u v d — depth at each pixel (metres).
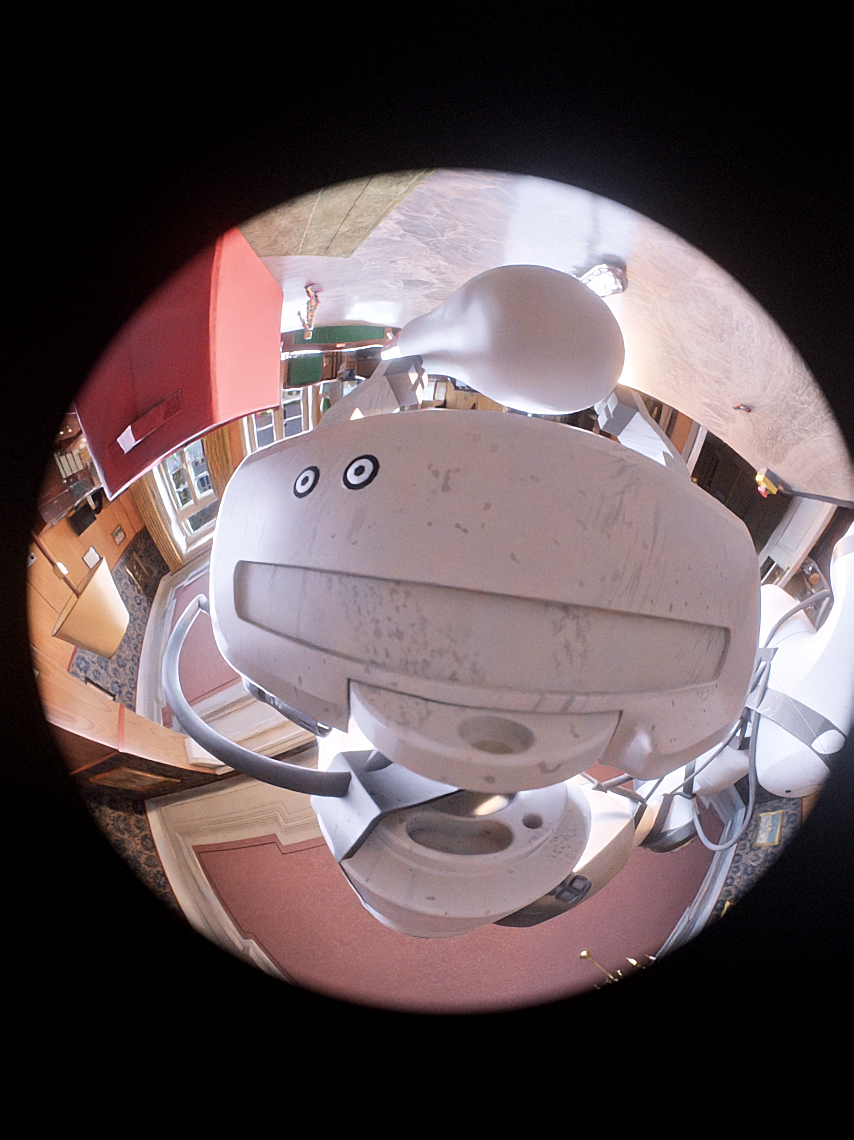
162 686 0.882
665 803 0.116
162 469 0.975
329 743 0.066
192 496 1.776
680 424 0.796
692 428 0.711
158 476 0.933
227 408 0.102
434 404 3.133
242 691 1.351
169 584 1.795
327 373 1.968
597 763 1.349
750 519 0.980
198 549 2.196
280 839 0.575
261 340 0.088
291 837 0.634
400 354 0.059
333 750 0.064
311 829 0.760
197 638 1.503
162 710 0.723
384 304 0.203
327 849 0.674
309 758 1.183
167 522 1.414
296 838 0.646
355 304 0.175
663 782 0.156
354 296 0.139
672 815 0.090
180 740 0.412
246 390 0.123
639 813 0.102
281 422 2.283
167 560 1.607
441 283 0.128
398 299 0.186
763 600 0.067
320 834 0.753
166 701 0.824
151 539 1.226
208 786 0.549
